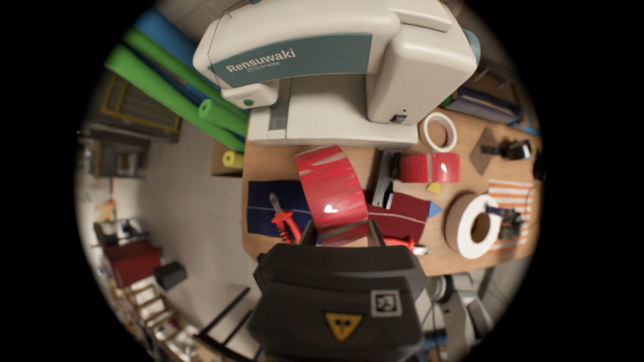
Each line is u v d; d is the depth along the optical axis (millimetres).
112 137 1068
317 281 72
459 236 226
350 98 268
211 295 1378
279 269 81
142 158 1850
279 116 313
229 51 112
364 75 262
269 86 196
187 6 146
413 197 302
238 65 132
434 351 574
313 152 155
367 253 85
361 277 70
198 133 1412
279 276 77
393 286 60
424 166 205
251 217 389
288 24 91
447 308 294
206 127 481
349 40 98
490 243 197
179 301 1609
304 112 289
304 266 81
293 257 89
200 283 1419
